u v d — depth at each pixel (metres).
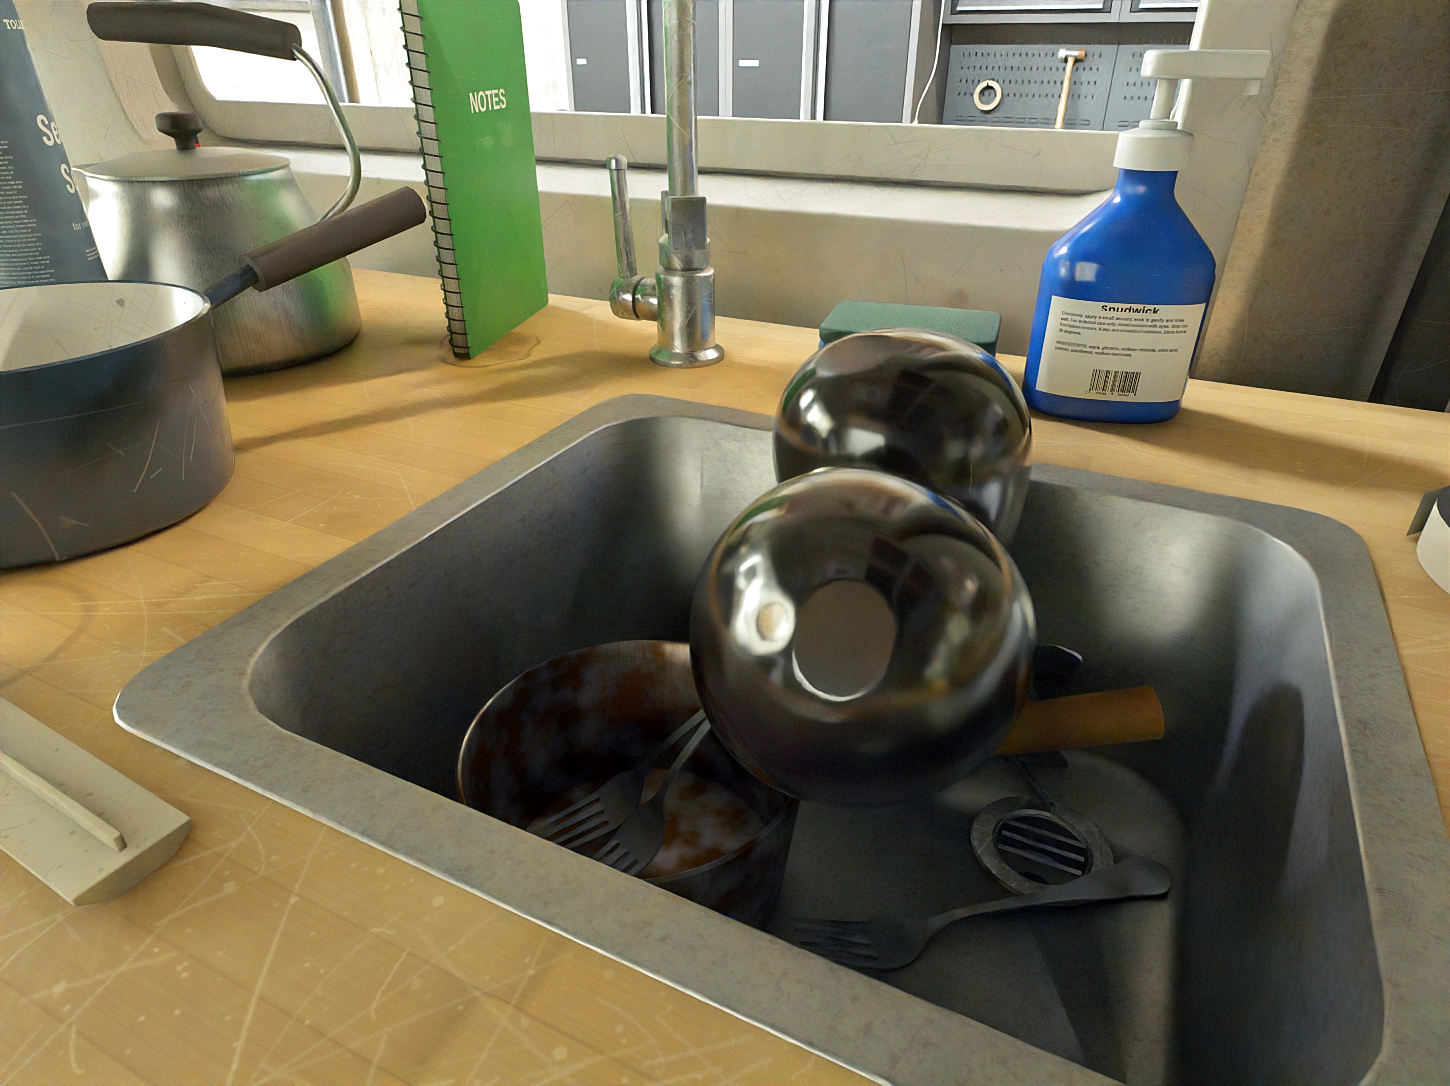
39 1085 0.165
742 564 0.244
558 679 0.385
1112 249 0.409
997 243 0.548
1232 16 0.444
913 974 0.331
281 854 0.212
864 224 0.579
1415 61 0.437
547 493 0.411
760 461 0.446
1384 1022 0.175
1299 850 0.251
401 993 0.181
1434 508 0.329
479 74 0.513
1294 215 0.475
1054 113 3.714
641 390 0.491
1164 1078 0.297
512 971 0.185
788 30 3.545
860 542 0.226
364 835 0.215
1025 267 0.548
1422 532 0.338
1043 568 0.402
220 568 0.327
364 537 0.347
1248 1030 0.247
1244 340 0.513
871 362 0.318
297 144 0.863
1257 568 0.351
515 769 0.375
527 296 0.609
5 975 0.185
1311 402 0.473
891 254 0.581
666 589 0.495
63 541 0.323
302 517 0.361
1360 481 0.389
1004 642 0.231
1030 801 0.404
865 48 3.450
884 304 0.526
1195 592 0.374
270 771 0.234
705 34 3.695
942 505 0.242
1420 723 0.252
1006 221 0.548
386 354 0.548
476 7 0.502
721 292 0.650
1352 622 0.293
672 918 0.195
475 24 0.503
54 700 0.262
